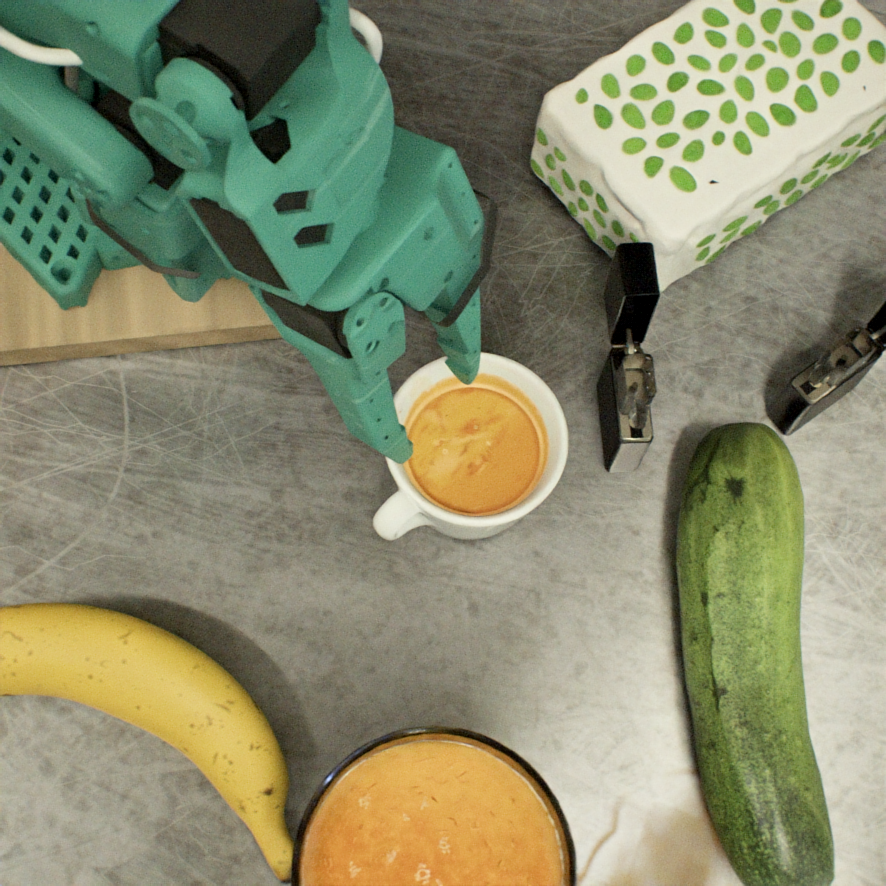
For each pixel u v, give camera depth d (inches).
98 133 17.29
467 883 16.52
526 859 16.64
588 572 21.94
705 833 20.73
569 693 21.32
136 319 22.18
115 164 17.33
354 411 18.60
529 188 24.07
